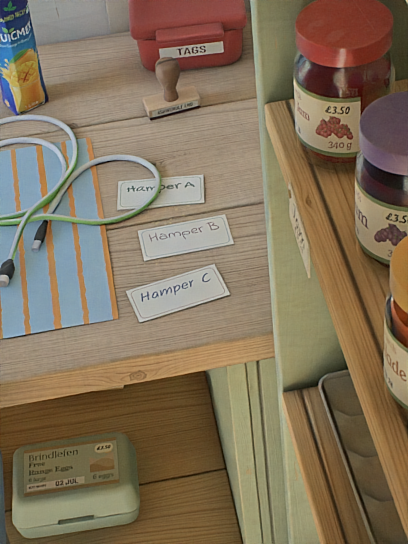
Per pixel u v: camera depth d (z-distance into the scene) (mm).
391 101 777
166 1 1509
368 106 775
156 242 1304
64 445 1557
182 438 1637
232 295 1240
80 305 1246
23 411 1695
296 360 1170
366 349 769
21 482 1522
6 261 1284
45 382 1193
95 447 1550
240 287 1247
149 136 1441
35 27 1586
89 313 1237
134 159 1405
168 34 1467
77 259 1296
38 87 1481
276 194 1029
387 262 798
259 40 927
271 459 1365
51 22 1585
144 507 1563
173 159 1406
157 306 1235
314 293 1114
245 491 1392
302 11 859
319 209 868
